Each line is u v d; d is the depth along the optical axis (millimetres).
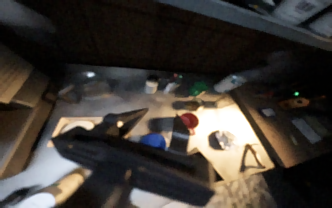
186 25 341
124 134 146
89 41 354
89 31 322
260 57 556
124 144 96
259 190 505
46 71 442
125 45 386
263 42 442
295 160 520
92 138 104
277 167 1375
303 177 1230
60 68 436
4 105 263
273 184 1234
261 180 535
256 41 444
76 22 295
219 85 600
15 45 336
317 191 1327
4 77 231
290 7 205
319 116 819
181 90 595
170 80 549
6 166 235
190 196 77
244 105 670
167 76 596
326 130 735
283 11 214
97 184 68
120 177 73
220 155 436
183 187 74
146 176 81
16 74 254
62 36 327
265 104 727
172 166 90
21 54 370
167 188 81
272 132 590
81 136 108
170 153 90
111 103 444
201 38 396
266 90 840
